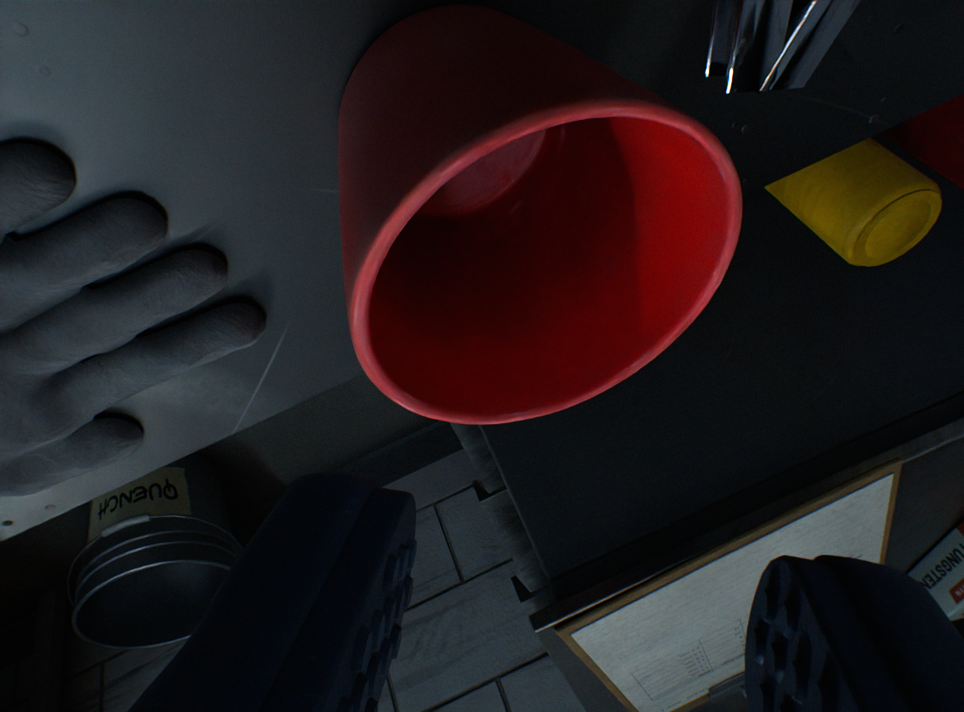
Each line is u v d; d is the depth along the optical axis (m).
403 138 0.173
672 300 0.225
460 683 1.416
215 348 0.277
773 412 0.513
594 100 0.158
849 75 0.306
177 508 1.437
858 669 0.050
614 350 0.234
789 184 0.468
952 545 0.577
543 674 1.386
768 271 0.588
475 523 1.609
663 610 0.482
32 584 1.709
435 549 1.598
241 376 0.309
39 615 1.708
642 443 0.525
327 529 0.057
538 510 0.516
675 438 0.521
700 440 0.515
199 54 0.217
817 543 0.489
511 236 0.268
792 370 0.529
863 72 0.308
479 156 0.156
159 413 0.308
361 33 0.228
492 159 0.265
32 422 0.270
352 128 0.207
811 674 0.055
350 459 1.785
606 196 0.244
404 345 0.217
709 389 0.537
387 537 0.058
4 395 0.261
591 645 0.483
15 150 0.215
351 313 0.177
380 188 0.170
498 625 1.463
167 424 0.314
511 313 0.251
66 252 0.236
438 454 1.742
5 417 0.266
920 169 0.609
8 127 0.214
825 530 0.477
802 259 0.586
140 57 0.212
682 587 0.465
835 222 0.440
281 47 0.223
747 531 0.448
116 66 0.212
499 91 0.166
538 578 0.690
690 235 0.215
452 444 1.749
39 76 0.208
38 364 0.258
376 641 0.054
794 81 0.276
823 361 0.527
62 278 0.238
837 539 0.496
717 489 0.491
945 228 0.568
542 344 0.243
